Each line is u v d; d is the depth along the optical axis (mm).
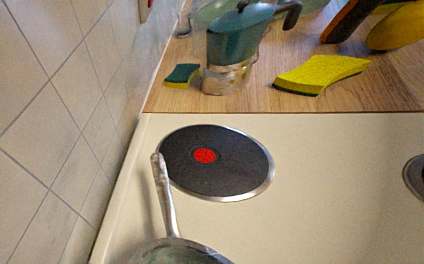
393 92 368
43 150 217
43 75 205
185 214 336
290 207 301
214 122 438
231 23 385
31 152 201
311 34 515
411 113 339
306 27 537
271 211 304
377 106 360
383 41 402
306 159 335
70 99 251
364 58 425
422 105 344
